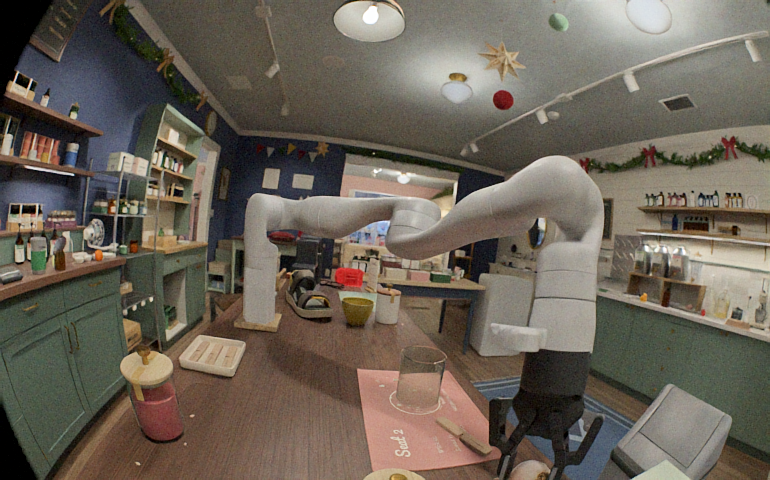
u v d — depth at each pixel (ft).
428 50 6.593
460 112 10.566
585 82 6.233
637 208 8.339
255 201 2.195
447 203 25.196
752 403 2.052
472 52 6.364
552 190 0.883
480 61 6.734
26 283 0.866
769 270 3.039
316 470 0.891
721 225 5.118
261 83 8.663
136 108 4.567
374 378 1.800
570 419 0.764
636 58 4.222
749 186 3.802
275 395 1.372
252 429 1.029
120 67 3.137
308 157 15.609
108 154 3.913
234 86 8.557
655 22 2.268
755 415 1.774
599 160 10.945
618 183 9.902
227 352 1.625
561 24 3.580
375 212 1.914
